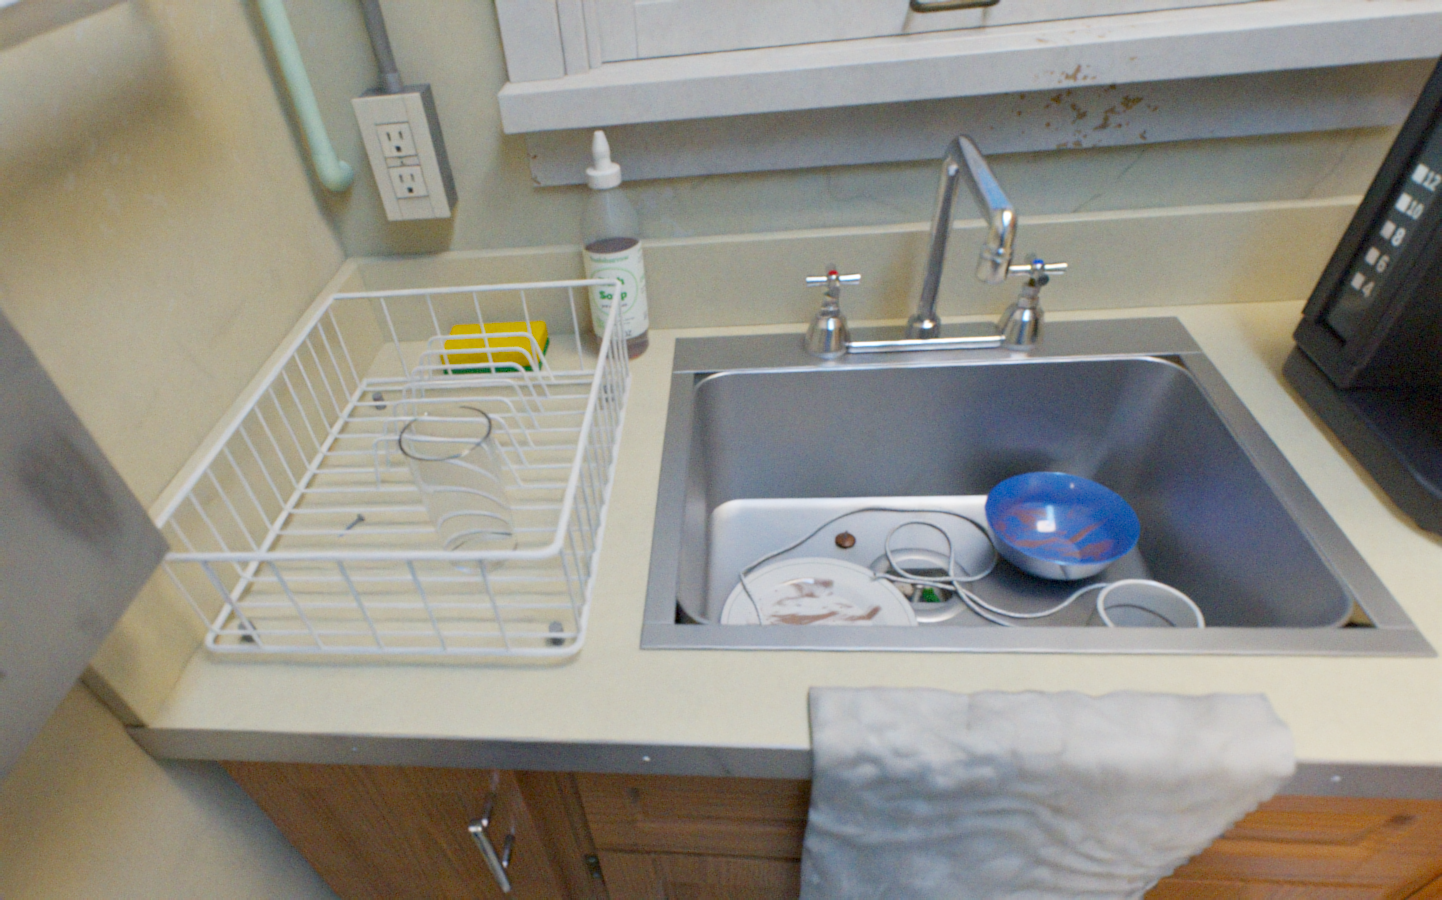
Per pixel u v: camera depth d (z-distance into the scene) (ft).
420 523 2.401
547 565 2.215
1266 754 1.586
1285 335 2.633
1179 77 2.260
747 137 2.589
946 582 2.859
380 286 3.063
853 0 2.411
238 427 2.188
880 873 2.036
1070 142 2.511
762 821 2.179
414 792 2.248
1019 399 2.764
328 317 2.792
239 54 2.403
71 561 1.396
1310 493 2.093
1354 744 1.606
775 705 1.813
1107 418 2.779
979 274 1.986
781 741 1.745
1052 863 1.925
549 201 2.835
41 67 1.725
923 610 2.731
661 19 2.492
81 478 1.417
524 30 2.430
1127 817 1.765
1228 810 1.733
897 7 2.413
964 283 2.839
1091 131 2.484
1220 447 2.355
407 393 2.940
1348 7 2.200
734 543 3.058
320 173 2.710
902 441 2.925
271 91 2.567
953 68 2.296
